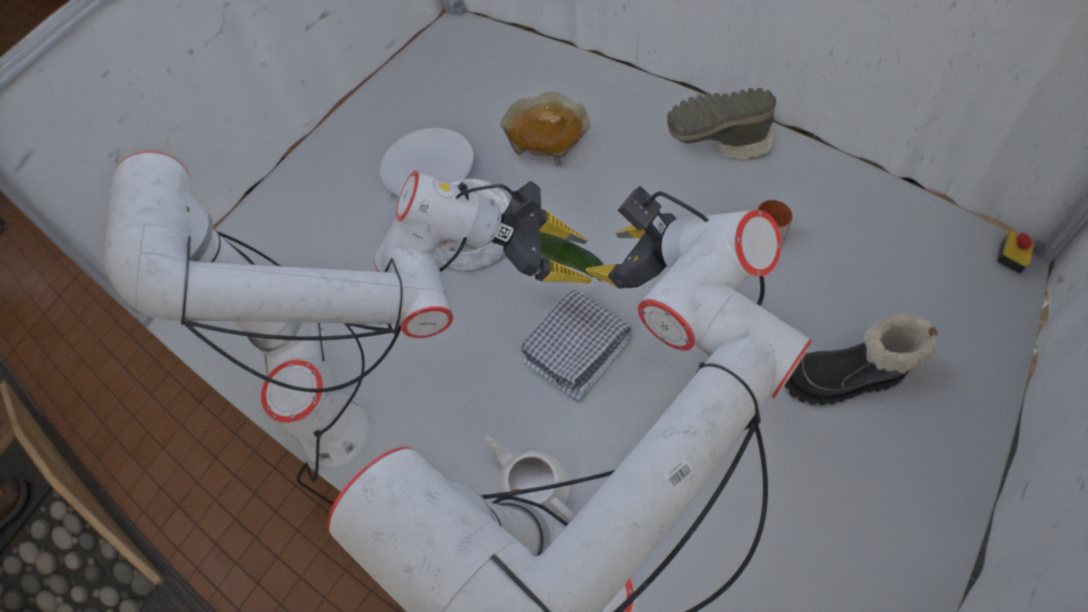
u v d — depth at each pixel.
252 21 1.353
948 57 1.173
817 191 1.479
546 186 1.528
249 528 1.957
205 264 0.777
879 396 1.212
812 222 1.434
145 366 2.287
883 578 1.035
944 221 1.418
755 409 0.657
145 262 0.715
